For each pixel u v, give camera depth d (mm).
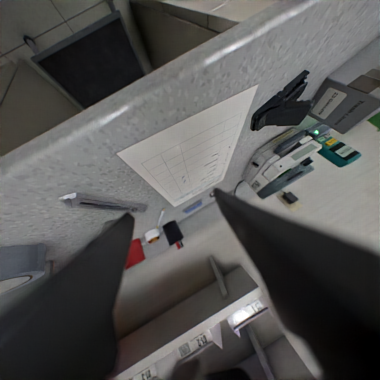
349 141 653
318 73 187
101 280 55
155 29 404
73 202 143
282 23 104
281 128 292
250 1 188
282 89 175
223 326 477
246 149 291
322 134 387
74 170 119
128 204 212
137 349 386
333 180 596
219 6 208
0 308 203
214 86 120
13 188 105
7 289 179
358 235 499
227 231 606
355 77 187
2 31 410
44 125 391
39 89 462
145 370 336
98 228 245
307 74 166
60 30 458
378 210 517
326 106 230
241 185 639
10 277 151
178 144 161
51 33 455
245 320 331
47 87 516
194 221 616
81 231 222
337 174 603
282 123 194
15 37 428
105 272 57
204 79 110
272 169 304
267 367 343
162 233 626
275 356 393
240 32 102
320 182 605
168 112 119
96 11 463
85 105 523
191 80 105
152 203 276
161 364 355
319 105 239
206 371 441
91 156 116
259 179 384
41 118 395
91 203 168
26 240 168
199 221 611
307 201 584
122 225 74
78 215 180
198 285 545
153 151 149
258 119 188
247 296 335
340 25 135
